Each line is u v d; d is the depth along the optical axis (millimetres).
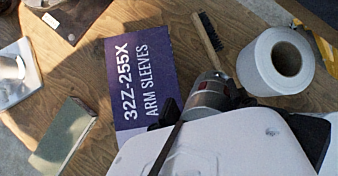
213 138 70
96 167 387
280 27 308
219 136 70
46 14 416
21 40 406
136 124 298
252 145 58
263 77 298
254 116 71
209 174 55
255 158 52
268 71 299
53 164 349
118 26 421
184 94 403
